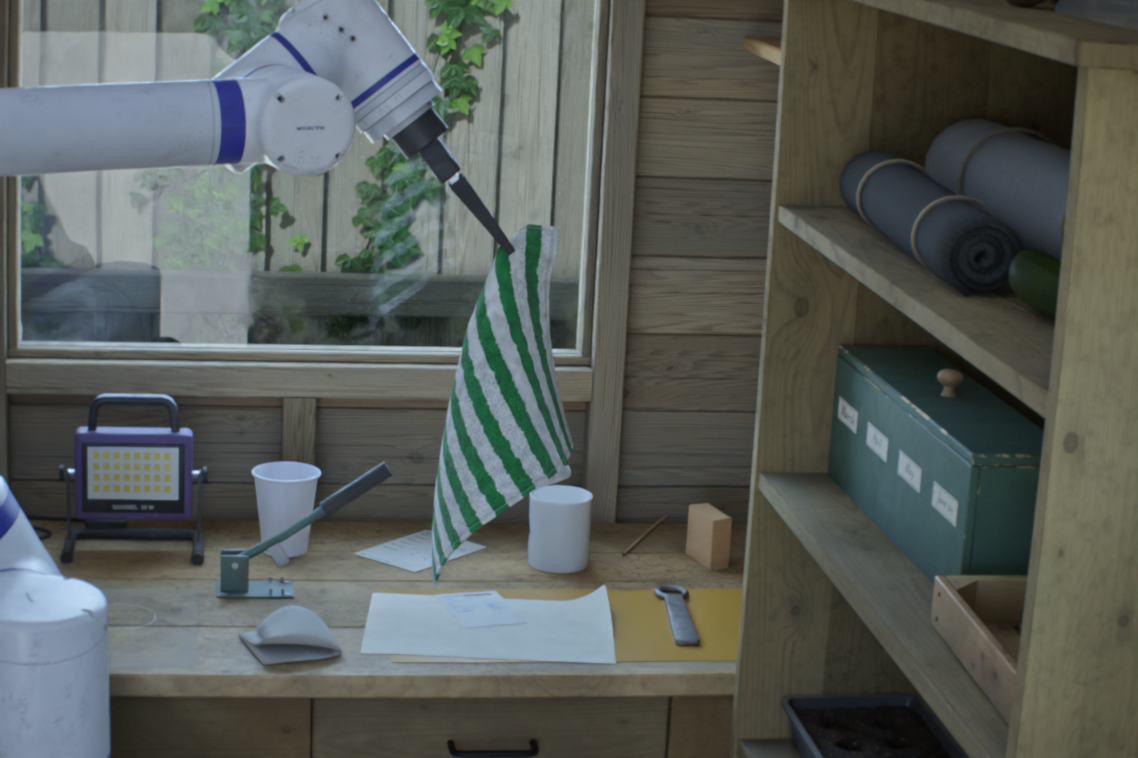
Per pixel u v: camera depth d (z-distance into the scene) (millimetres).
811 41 2314
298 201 3742
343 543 2931
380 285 3744
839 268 2380
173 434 2813
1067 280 1517
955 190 2245
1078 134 1497
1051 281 1789
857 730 2423
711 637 2646
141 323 3749
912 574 2097
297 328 3795
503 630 2634
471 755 2497
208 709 2479
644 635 2643
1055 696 1592
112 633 2552
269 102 2118
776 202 2352
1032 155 2105
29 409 2971
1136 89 1487
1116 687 1598
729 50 2988
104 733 2170
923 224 1967
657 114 2996
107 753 2184
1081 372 1532
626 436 3102
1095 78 1481
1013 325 1794
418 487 3077
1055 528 1559
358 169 3742
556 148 3790
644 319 3064
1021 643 1594
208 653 2510
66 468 2998
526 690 2501
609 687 2515
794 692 2496
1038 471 1982
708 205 3037
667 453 3117
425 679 2481
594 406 3038
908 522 2143
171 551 2858
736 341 3091
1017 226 2083
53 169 2086
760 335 3096
